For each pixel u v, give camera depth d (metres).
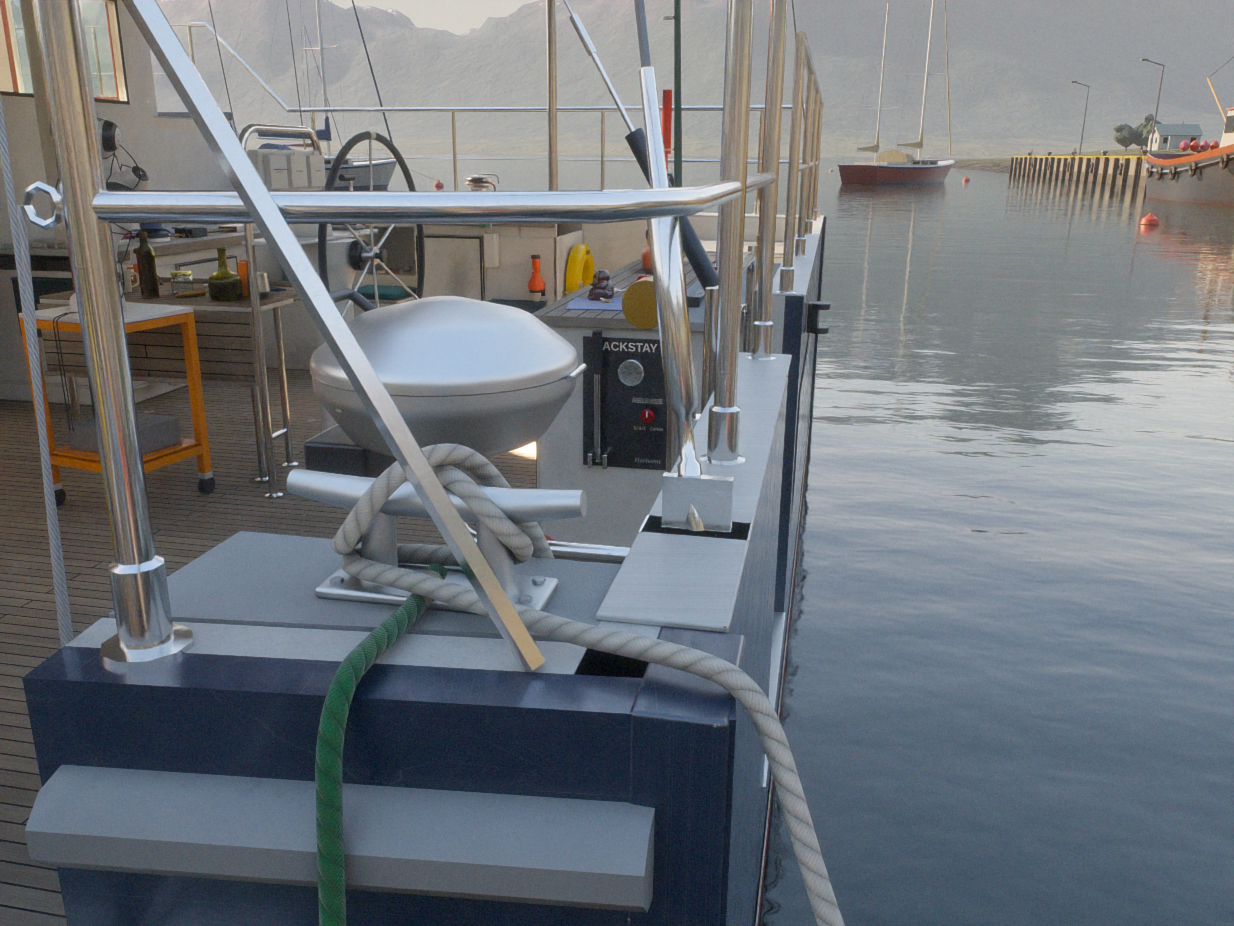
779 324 2.800
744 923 1.688
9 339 5.452
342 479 0.861
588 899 0.690
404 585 0.827
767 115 1.762
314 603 0.858
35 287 5.195
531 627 0.777
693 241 2.995
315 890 0.764
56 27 0.638
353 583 0.874
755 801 1.800
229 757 0.736
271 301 4.095
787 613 3.692
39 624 2.933
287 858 0.705
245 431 4.975
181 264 5.715
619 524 3.160
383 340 1.303
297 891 0.766
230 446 4.720
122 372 0.710
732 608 0.842
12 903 1.847
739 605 0.994
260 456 4.198
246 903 0.774
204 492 4.039
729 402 1.224
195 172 7.194
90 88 0.662
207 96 0.649
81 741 0.745
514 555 0.857
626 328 2.955
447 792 0.724
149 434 3.828
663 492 1.014
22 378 5.506
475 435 1.312
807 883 0.696
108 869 0.739
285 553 0.964
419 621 0.827
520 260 6.133
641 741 0.696
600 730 0.699
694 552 0.959
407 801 0.718
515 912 0.751
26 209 0.685
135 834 0.714
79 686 0.731
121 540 0.739
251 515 3.826
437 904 0.756
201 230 6.120
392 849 0.698
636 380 2.990
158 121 6.766
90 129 0.663
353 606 0.853
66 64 0.645
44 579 3.241
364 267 3.989
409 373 1.262
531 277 6.063
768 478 1.425
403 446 0.701
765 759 2.301
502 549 0.844
